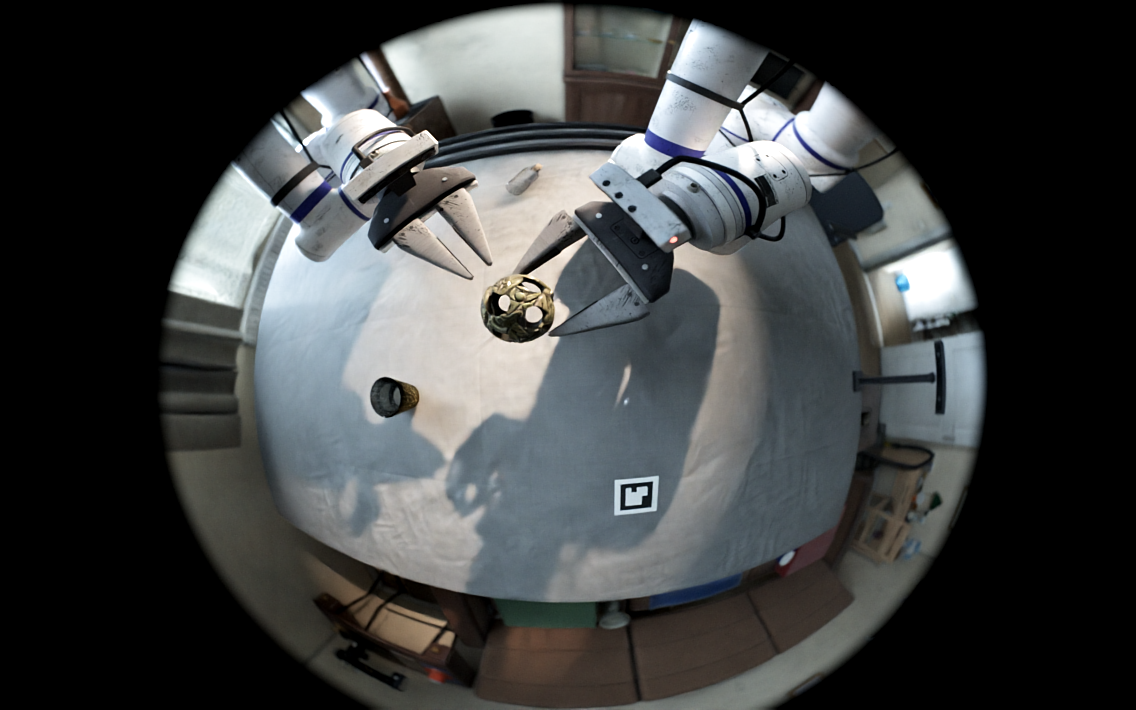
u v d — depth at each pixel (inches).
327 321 15.74
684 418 15.42
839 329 15.70
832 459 15.21
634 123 32.21
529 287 15.75
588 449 15.36
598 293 15.73
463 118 34.30
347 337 15.67
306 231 7.42
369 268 15.90
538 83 24.96
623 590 14.87
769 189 5.08
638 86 19.56
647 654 19.21
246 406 19.56
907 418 30.27
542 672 16.41
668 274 7.96
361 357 15.60
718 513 15.13
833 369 15.55
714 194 5.70
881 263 36.22
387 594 40.29
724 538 15.03
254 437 20.68
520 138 16.05
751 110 6.66
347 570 33.58
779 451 15.30
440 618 37.53
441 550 15.01
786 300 15.77
